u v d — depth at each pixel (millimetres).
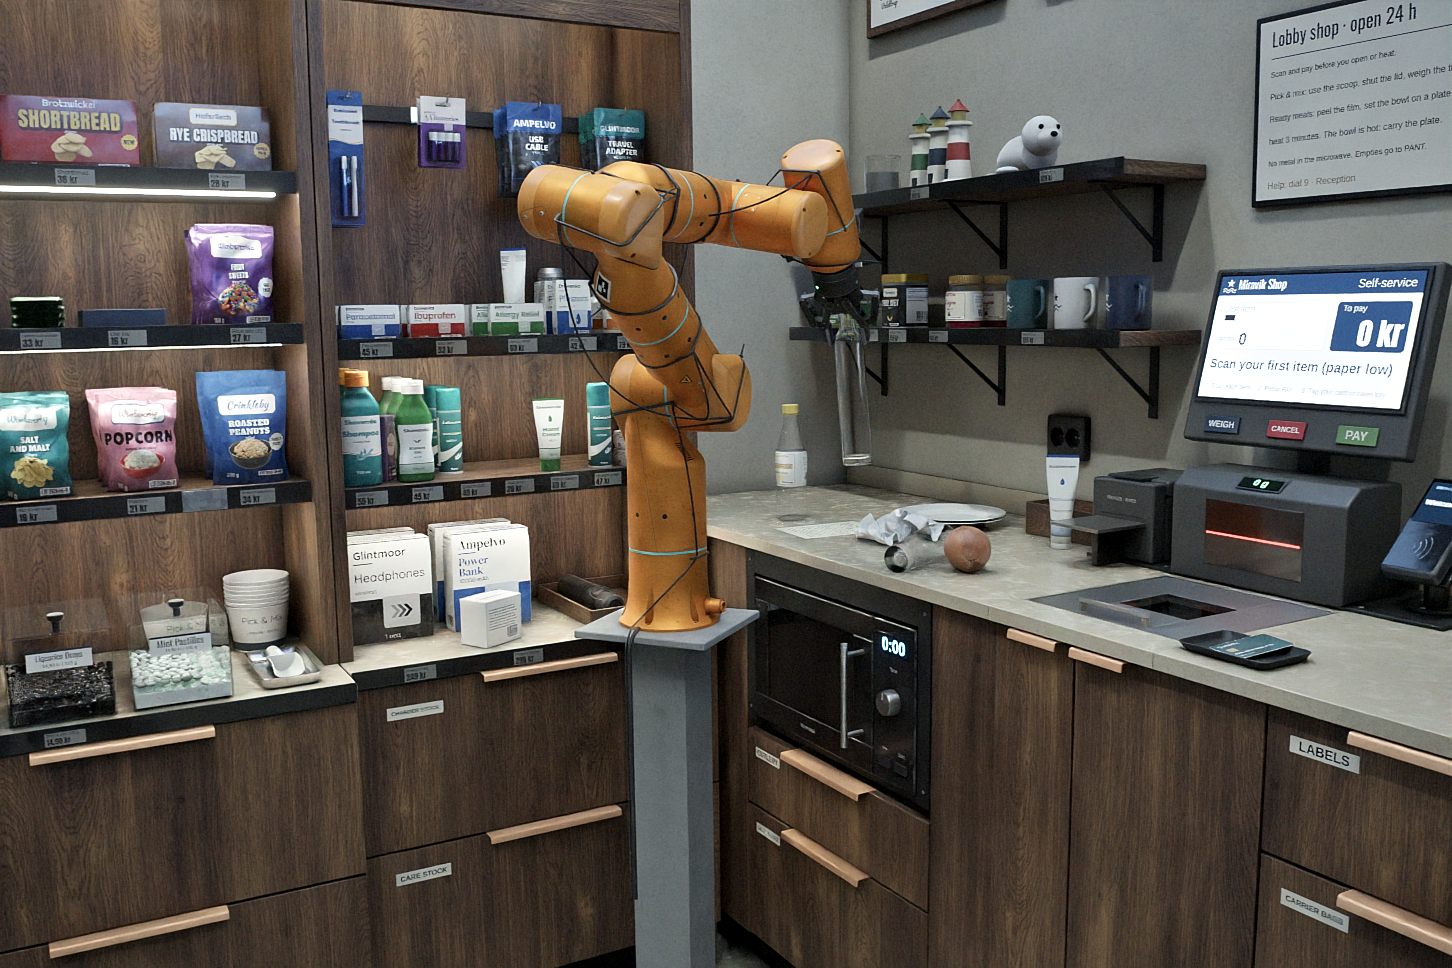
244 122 2139
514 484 2329
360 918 2118
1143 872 1597
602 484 2418
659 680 1975
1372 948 1320
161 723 1920
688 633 1927
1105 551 2051
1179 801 1537
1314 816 1372
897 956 2081
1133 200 2258
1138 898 1607
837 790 2155
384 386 2401
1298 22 1929
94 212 2192
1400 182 1808
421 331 2289
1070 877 1713
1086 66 2328
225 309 2086
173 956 1971
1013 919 1821
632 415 1928
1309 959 1389
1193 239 2150
